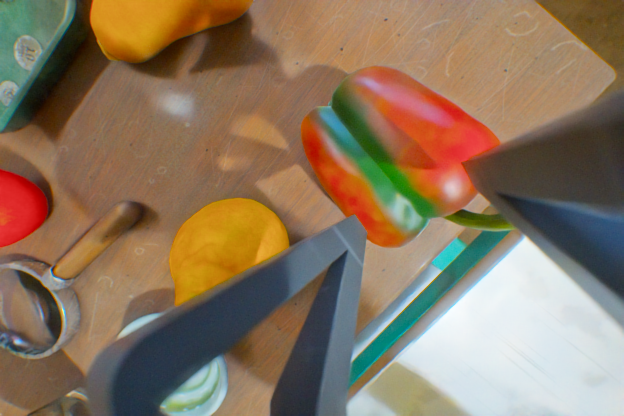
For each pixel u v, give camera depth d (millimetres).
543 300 176
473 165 55
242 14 133
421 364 194
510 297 178
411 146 81
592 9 761
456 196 81
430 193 83
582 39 776
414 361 194
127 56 141
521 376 187
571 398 186
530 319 179
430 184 82
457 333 187
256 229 114
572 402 186
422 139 80
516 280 176
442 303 193
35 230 171
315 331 59
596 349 178
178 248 107
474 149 78
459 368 191
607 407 184
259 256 110
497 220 87
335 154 96
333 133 97
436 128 79
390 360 199
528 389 188
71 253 165
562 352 181
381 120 85
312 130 102
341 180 97
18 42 157
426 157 80
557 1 767
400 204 91
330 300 63
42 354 189
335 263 73
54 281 170
